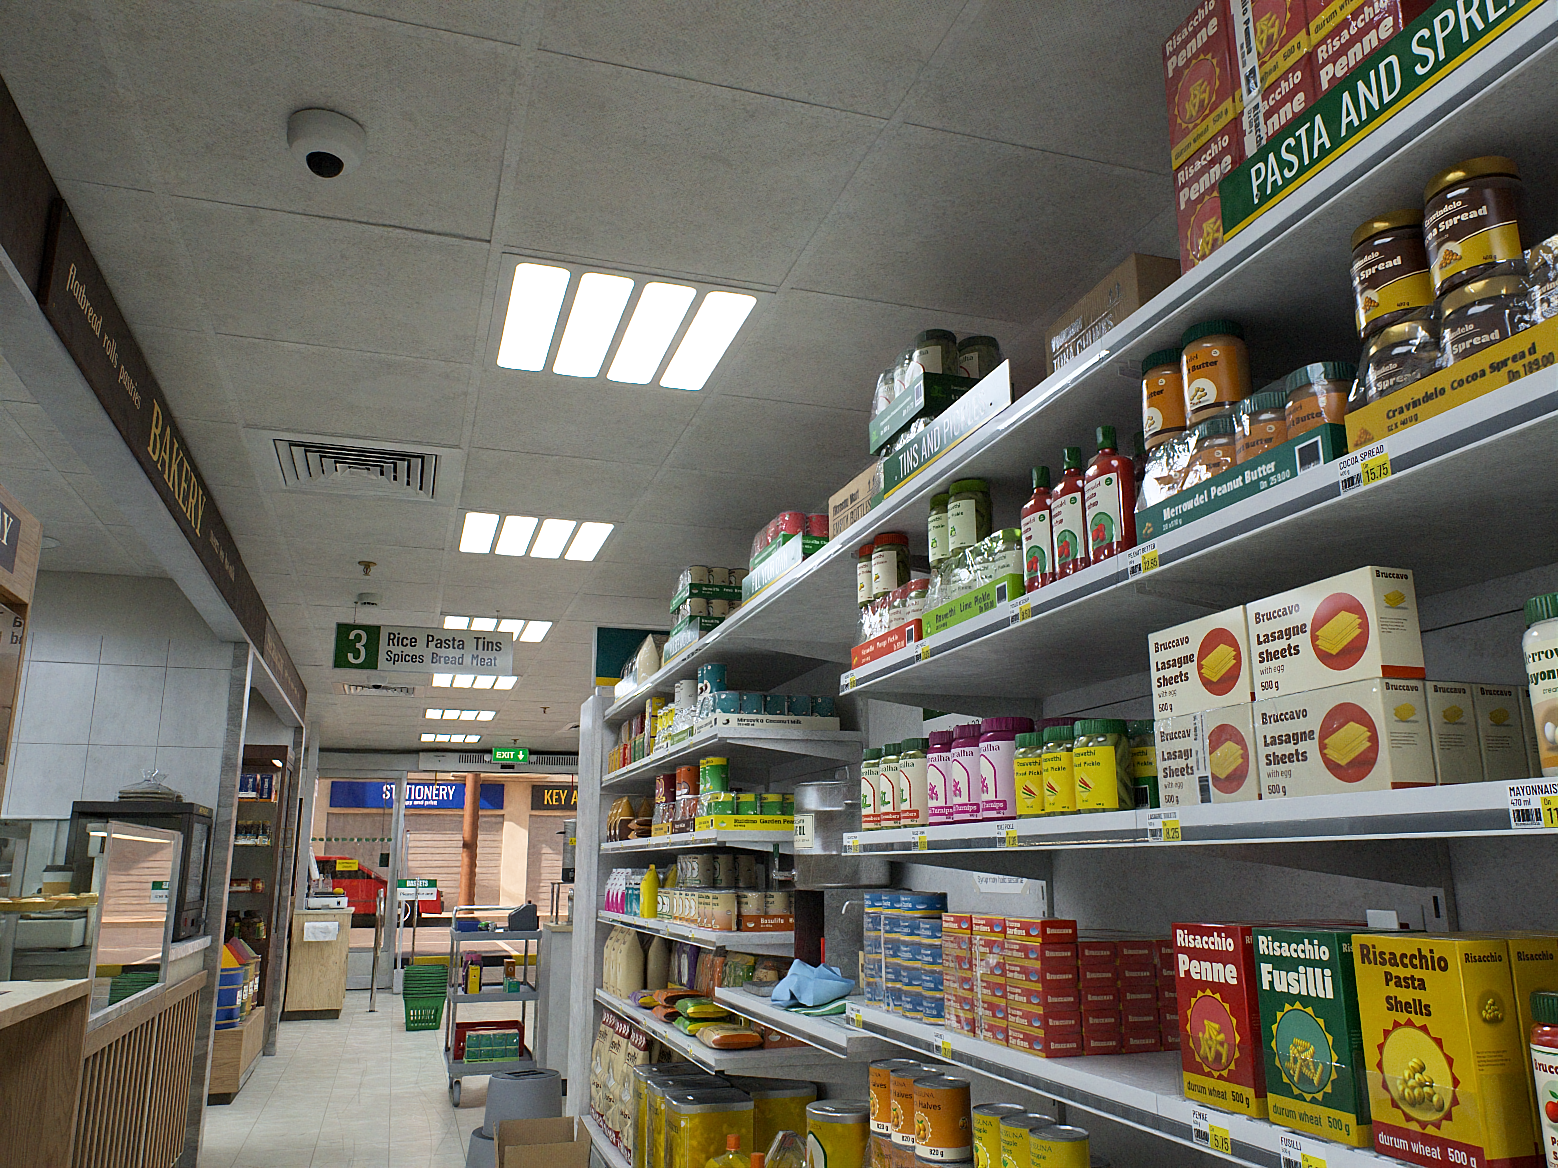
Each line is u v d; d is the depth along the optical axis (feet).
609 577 16.388
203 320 8.664
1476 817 3.179
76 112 6.293
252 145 6.592
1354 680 3.718
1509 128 3.508
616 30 5.692
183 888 14.024
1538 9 3.165
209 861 15.672
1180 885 6.709
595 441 11.161
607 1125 14.498
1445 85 3.444
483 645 18.211
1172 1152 6.617
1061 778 5.367
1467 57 3.378
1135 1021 5.460
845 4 5.525
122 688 15.816
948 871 9.534
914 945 6.763
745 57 5.884
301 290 8.234
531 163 6.759
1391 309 3.693
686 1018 11.831
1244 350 4.587
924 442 6.871
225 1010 19.806
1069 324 6.101
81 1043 9.215
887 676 7.123
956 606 6.441
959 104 6.251
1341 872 4.836
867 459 11.683
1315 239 4.125
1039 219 7.362
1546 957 3.342
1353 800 3.594
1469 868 4.911
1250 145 4.506
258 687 20.435
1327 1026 3.682
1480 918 4.845
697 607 13.234
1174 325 4.777
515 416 10.539
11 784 15.178
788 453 11.508
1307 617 3.928
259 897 25.151
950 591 6.692
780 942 10.716
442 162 6.764
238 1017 20.077
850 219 7.357
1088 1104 4.827
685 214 7.294
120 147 6.599
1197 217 4.796
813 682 13.028
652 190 7.034
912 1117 6.725
